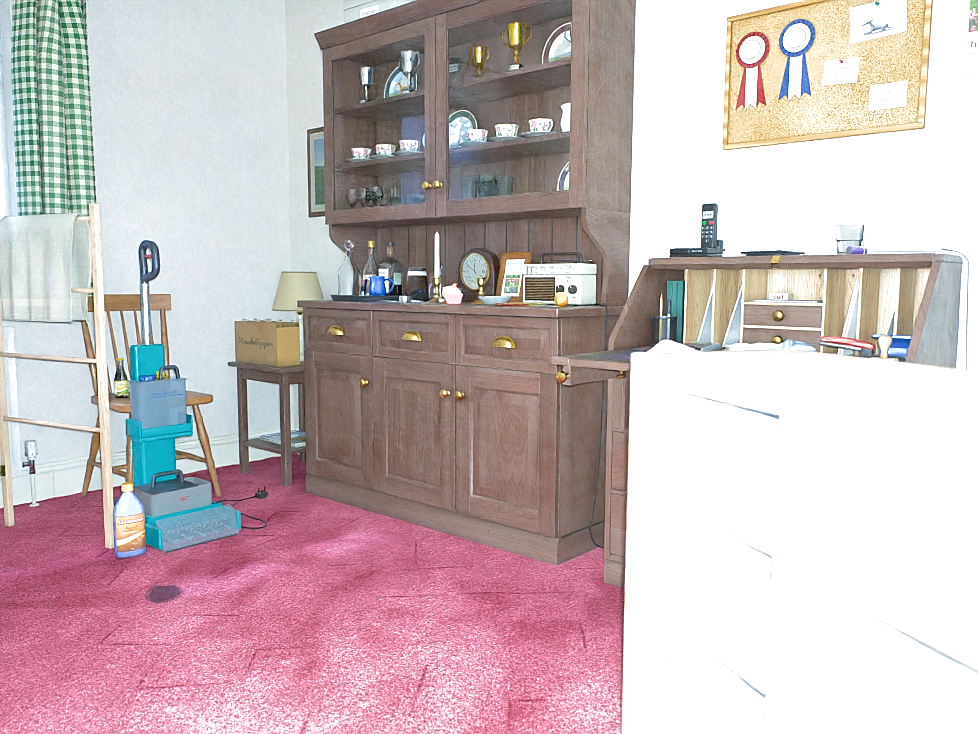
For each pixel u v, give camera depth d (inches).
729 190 105.06
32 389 133.91
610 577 99.71
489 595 96.05
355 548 112.68
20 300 113.91
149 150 145.51
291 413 173.00
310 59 160.09
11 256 113.54
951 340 85.62
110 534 111.73
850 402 43.28
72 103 128.31
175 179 149.59
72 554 109.62
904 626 37.29
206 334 156.70
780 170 100.49
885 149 92.39
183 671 77.01
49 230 109.95
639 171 113.55
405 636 84.85
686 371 50.98
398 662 79.06
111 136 140.32
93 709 70.12
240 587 98.15
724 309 100.92
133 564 105.89
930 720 36.26
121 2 139.83
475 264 127.92
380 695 72.74
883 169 92.69
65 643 82.81
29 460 132.01
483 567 105.45
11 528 120.91
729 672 61.26
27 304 114.14
